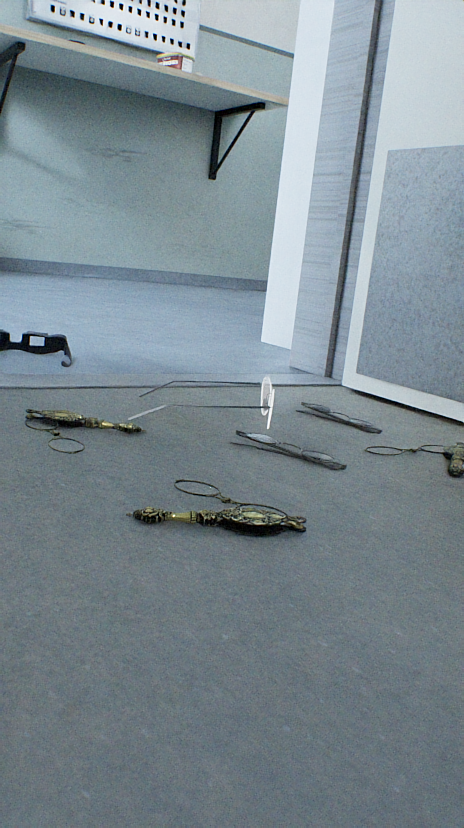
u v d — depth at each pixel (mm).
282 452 640
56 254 3228
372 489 566
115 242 3366
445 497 565
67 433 630
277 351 1367
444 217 849
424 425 833
